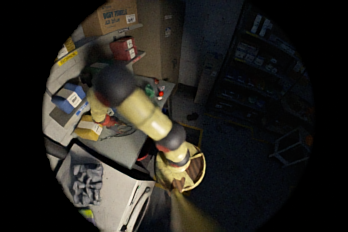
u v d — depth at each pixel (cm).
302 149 160.5
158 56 108.5
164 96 114.6
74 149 62.7
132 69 133.7
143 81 128.1
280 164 160.9
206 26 133.6
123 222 46.0
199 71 204.6
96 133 77.3
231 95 187.5
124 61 87.2
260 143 188.0
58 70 46.0
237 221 107.6
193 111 221.8
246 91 189.5
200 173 64.1
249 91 180.2
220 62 148.0
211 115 219.5
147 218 107.7
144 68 127.4
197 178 62.2
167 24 93.0
